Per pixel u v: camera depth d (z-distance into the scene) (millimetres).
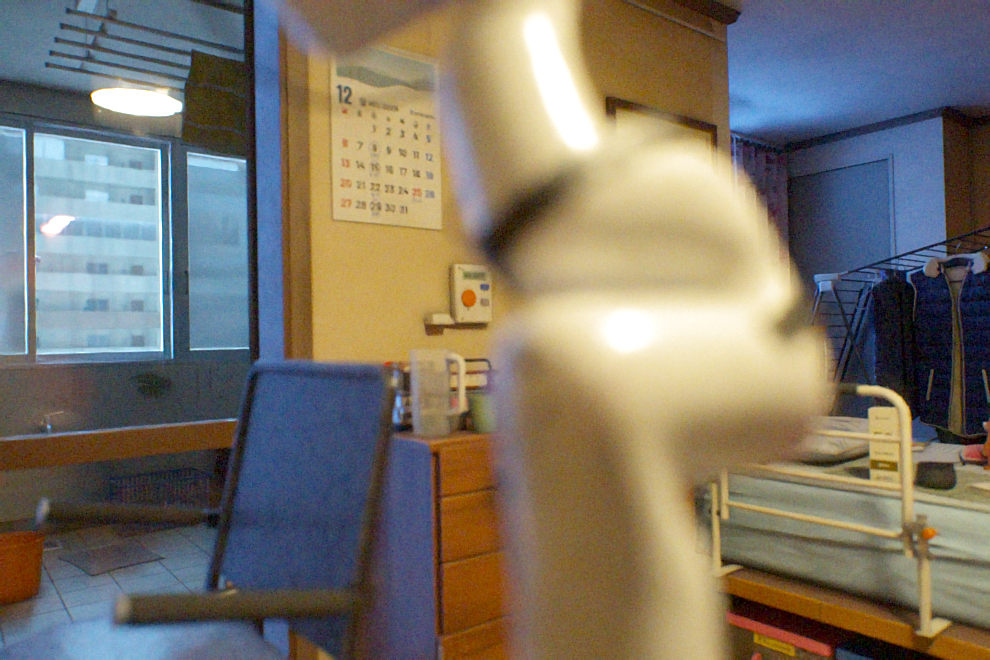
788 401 337
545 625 312
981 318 3578
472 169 379
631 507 294
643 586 297
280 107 1750
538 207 345
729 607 2470
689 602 305
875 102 4173
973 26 3157
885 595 1754
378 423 945
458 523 1496
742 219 387
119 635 1096
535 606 317
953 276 3721
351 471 1002
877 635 1685
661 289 399
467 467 1514
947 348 3693
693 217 379
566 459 297
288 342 1747
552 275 359
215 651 1035
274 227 1780
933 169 4353
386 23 427
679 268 388
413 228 1994
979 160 4544
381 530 1651
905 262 4482
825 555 1867
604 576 297
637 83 2612
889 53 3443
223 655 1021
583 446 292
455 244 2083
